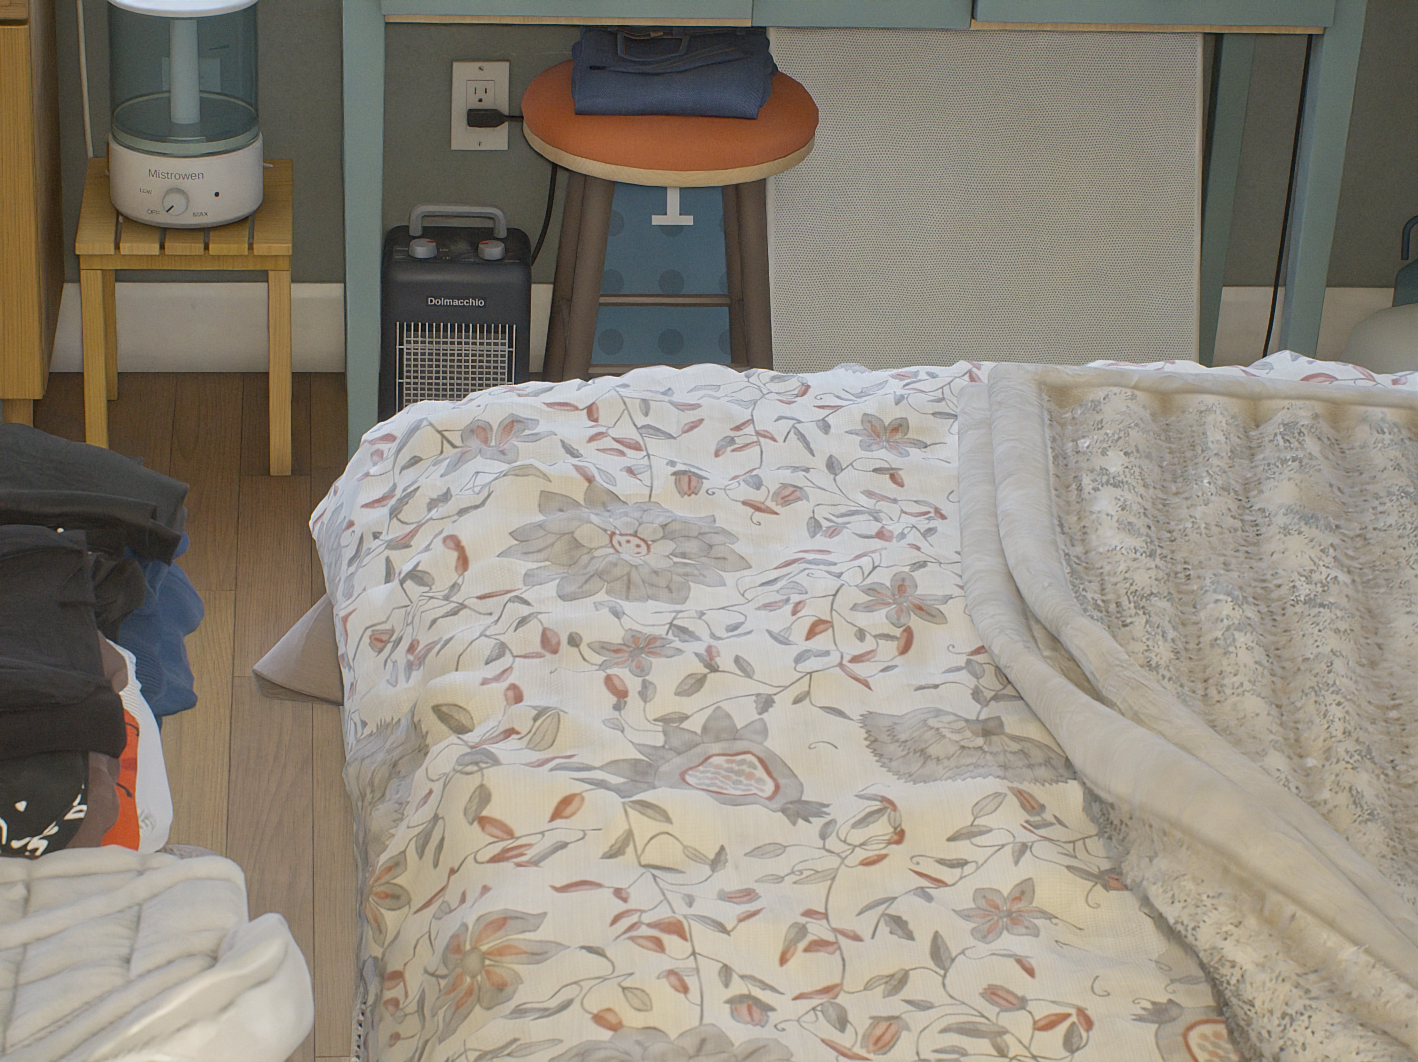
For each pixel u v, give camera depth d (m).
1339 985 1.783
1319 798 2.075
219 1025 1.552
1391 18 4.360
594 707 2.210
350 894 3.297
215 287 4.347
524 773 2.120
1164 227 4.282
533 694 2.232
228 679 3.665
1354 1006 1.759
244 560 3.917
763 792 2.117
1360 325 4.281
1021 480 2.430
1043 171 4.262
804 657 2.249
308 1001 1.603
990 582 2.315
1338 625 2.272
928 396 2.650
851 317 4.248
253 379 4.371
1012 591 2.313
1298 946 1.824
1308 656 2.234
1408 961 1.780
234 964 1.554
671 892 2.006
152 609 2.190
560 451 2.530
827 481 2.520
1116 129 4.267
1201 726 2.035
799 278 4.236
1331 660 2.224
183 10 3.874
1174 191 4.280
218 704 3.616
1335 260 4.498
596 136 3.796
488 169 4.323
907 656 2.285
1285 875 1.853
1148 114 4.269
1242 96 4.294
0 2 3.750
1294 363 2.743
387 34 4.233
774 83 3.955
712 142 3.786
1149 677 2.087
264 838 3.381
